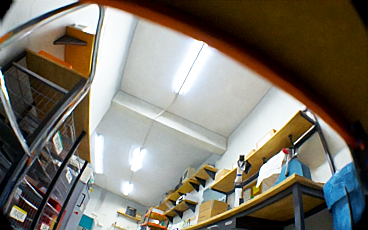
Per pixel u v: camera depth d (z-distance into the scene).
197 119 3.513
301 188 0.814
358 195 0.475
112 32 1.836
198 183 3.906
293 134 1.630
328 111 0.177
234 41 0.164
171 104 3.336
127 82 3.241
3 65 0.552
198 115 3.442
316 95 0.192
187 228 1.763
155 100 3.401
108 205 6.997
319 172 1.241
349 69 0.154
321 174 1.207
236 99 3.043
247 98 2.983
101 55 1.871
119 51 2.397
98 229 6.052
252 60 0.150
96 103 2.424
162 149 4.358
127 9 0.138
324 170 1.192
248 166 1.593
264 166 1.692
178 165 4.693
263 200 1.021
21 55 0.646
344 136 0.177
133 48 2.764
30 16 0.593
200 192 3.704
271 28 0.159
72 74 0.734
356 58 0.141
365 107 0.176
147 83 3.178
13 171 0.360
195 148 4.096
